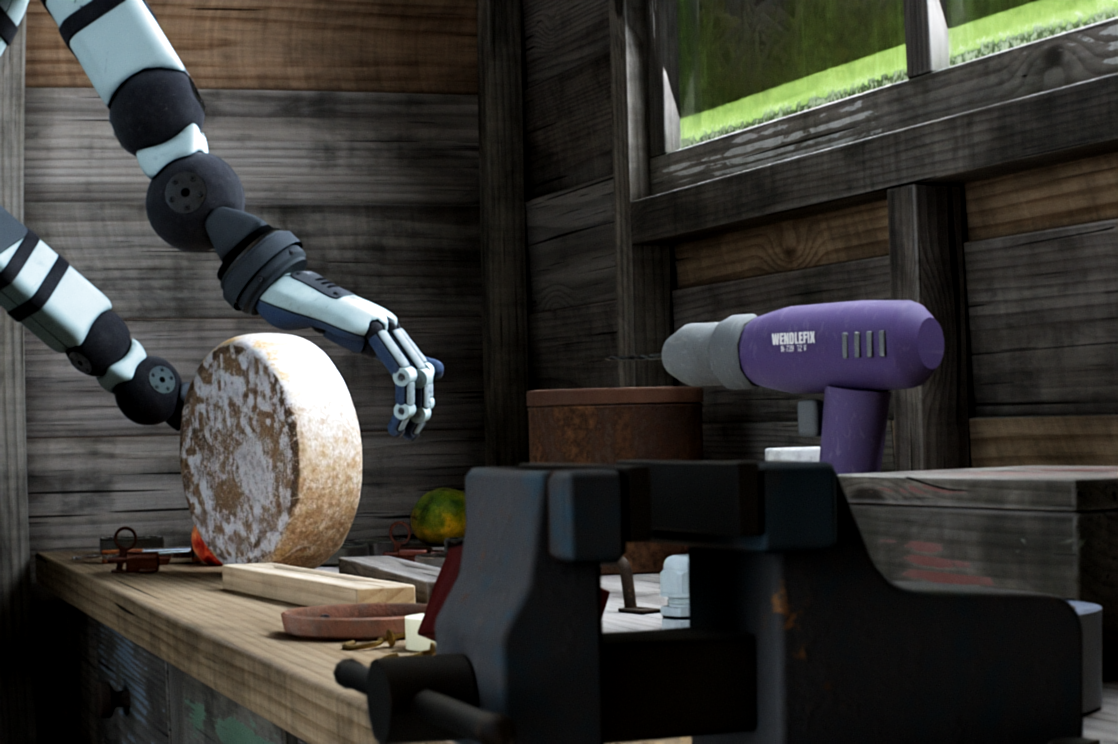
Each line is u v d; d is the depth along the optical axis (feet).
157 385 6.855
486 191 8.518
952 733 2.279
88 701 7.149
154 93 4.760
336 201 8.409
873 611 2.246
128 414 6.896
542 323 8.359
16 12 5.029
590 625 2.134
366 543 6.920
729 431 6.772
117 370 6.831
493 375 8.463
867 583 2.244
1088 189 4.921
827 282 6.139
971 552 3.595
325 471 6.015
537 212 8.401
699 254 7.004
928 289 5.379
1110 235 4.813
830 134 5.950
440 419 8.539
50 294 6.691
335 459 6.035
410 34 8.528
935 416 5.375
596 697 2.133
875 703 2.244
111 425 8.045
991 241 5.299
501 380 8.459
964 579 3.614
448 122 8.570
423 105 8.529
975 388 5.428
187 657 4.794
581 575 2.132
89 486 7.990
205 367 6.339
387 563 5.803
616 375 7.691
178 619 4.925
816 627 2.220
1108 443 4.836
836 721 2.226
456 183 8.592
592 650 2.134
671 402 6.251
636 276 7.130
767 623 2.226
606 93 7.725
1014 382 5.252
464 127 8.596
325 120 8.380
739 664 2.244
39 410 7.937
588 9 7.897
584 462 6.201
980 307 5.374
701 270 7.000
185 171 4.737
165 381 6.883
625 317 7.180
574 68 8.001
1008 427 5.238
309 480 5.990
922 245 5.377
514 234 8.498
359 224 8.417
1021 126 4.894
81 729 7.365
